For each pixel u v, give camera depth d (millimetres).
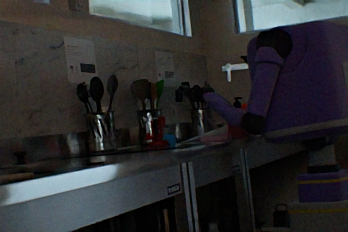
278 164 4801
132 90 3637
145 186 2069
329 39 2785
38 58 2948
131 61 3811
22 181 1468
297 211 2916
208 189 4758
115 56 3634
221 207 4493
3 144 2613
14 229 1448
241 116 2795
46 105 2965
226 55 4933
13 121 2731
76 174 1665
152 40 4142
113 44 3628
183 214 2338
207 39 4985
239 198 2986
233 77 4915
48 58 3022
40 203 1548
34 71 2909
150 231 3351
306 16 9946
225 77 4938
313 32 2779
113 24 3677
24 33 2871
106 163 1937
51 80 3025
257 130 2759
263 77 2765
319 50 2766
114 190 1883
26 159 2741
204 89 2983
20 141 2717
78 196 1703
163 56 4243
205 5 4988
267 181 4832
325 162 2938
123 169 1899
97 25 3506
